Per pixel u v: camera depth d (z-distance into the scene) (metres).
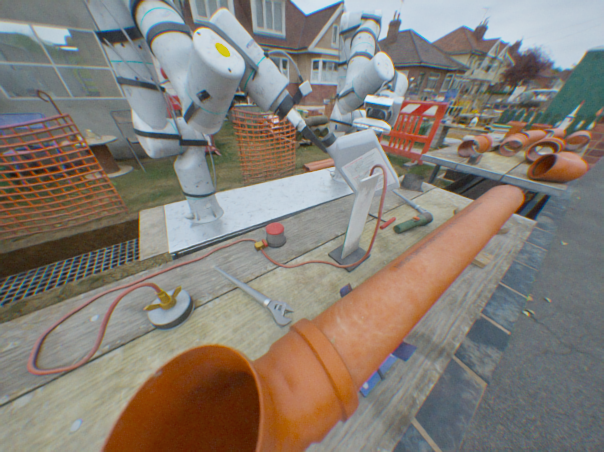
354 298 0.313
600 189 2.782
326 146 0.552
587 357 0.991
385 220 0.843
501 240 0.747
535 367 0.950
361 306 0.294
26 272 1.603
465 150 1.333
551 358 0.984
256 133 5.434
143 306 0.493
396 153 3.539
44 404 0.339
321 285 0.558
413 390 0.367
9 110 2.372
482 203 0.580
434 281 0.347
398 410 0.344
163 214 1.986
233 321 0.467
